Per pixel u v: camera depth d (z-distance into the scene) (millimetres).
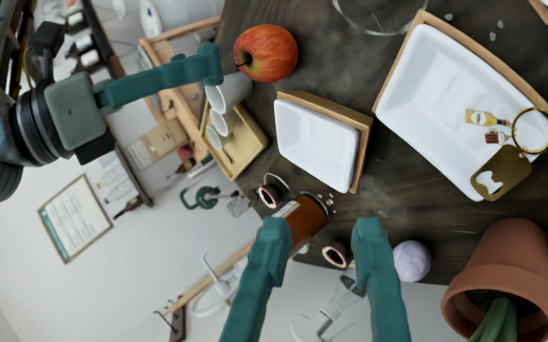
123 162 1181
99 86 118
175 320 817
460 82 127
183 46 1704
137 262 1267
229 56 358
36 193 1031
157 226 1374
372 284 114
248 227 1620
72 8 1074
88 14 1063
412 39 116
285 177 457
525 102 81
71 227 1111
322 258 553
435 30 102
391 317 95
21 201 961
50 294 935
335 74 235
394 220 293
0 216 847
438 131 157
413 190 242
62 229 1078
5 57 85
